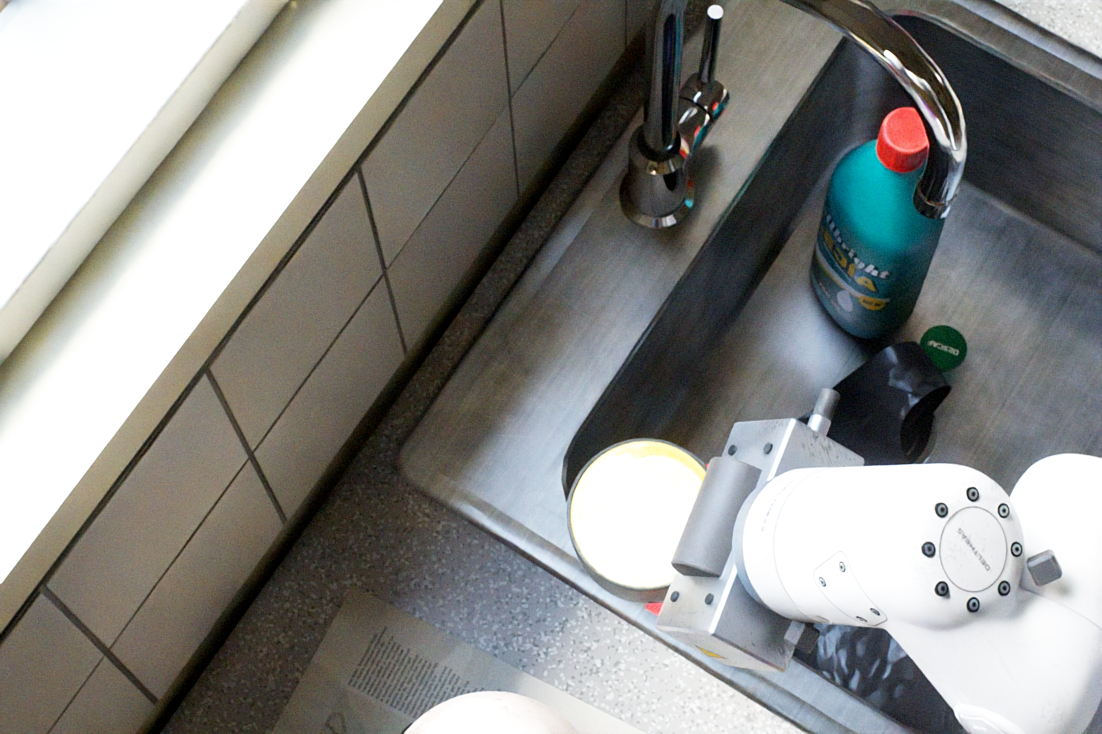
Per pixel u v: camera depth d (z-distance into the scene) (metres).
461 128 1.221
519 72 1.264
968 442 1.540
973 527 0.884
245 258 1.043
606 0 1.347
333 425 1.302
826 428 1.038
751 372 1.562
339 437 1.326
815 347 1.569
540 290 1.402
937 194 1.167
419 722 1.176
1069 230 1.591
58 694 1.117
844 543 0.907
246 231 1.048
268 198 1.055
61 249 1.013
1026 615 0.903
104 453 1.011
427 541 1.340
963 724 0.936
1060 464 0.943
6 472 1.002
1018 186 1.583
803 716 1.290
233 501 1.208
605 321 1.393
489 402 1.372
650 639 1.314
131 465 1.045
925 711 1.443
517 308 1.396
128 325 1.030
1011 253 1.596
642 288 1.401
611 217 1.421
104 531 1.053
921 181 1.173
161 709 1.306
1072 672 0.901
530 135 1.354
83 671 1.133
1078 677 0.903
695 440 1.543
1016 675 0.893
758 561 0.973
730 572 1.001
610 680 1.304
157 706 1.296
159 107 1.030
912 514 0.876
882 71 1.547
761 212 1.506
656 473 1.103
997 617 0.893
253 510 1.249
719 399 1.555
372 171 1.126
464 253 1.360
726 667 1.302
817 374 1.561
